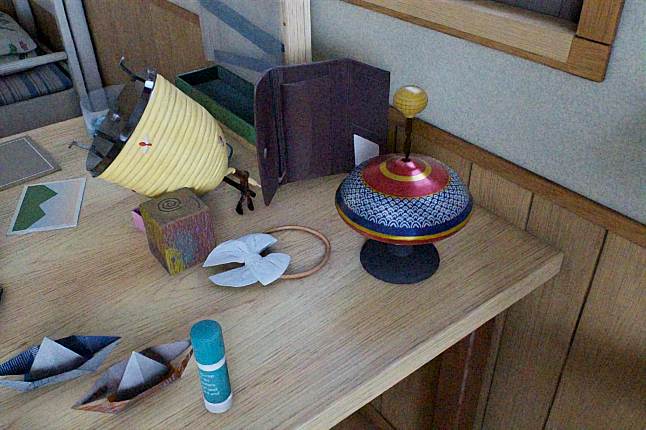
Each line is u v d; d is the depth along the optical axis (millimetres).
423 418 1195
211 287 707
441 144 855
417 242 627
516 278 708
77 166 963
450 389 910
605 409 787
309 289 700
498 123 763
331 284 707
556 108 685
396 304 676
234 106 1100
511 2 721
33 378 592
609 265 700
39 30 2884
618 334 726
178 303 685
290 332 643
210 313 670
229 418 553
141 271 735
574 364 804
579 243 724
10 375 602
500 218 813
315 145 874
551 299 795
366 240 778
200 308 678
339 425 1402
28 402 573
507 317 879
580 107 659
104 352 600
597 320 744
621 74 608
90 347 620
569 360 808
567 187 712
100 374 600
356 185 663
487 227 796
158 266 743
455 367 877
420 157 693
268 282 696
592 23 603
